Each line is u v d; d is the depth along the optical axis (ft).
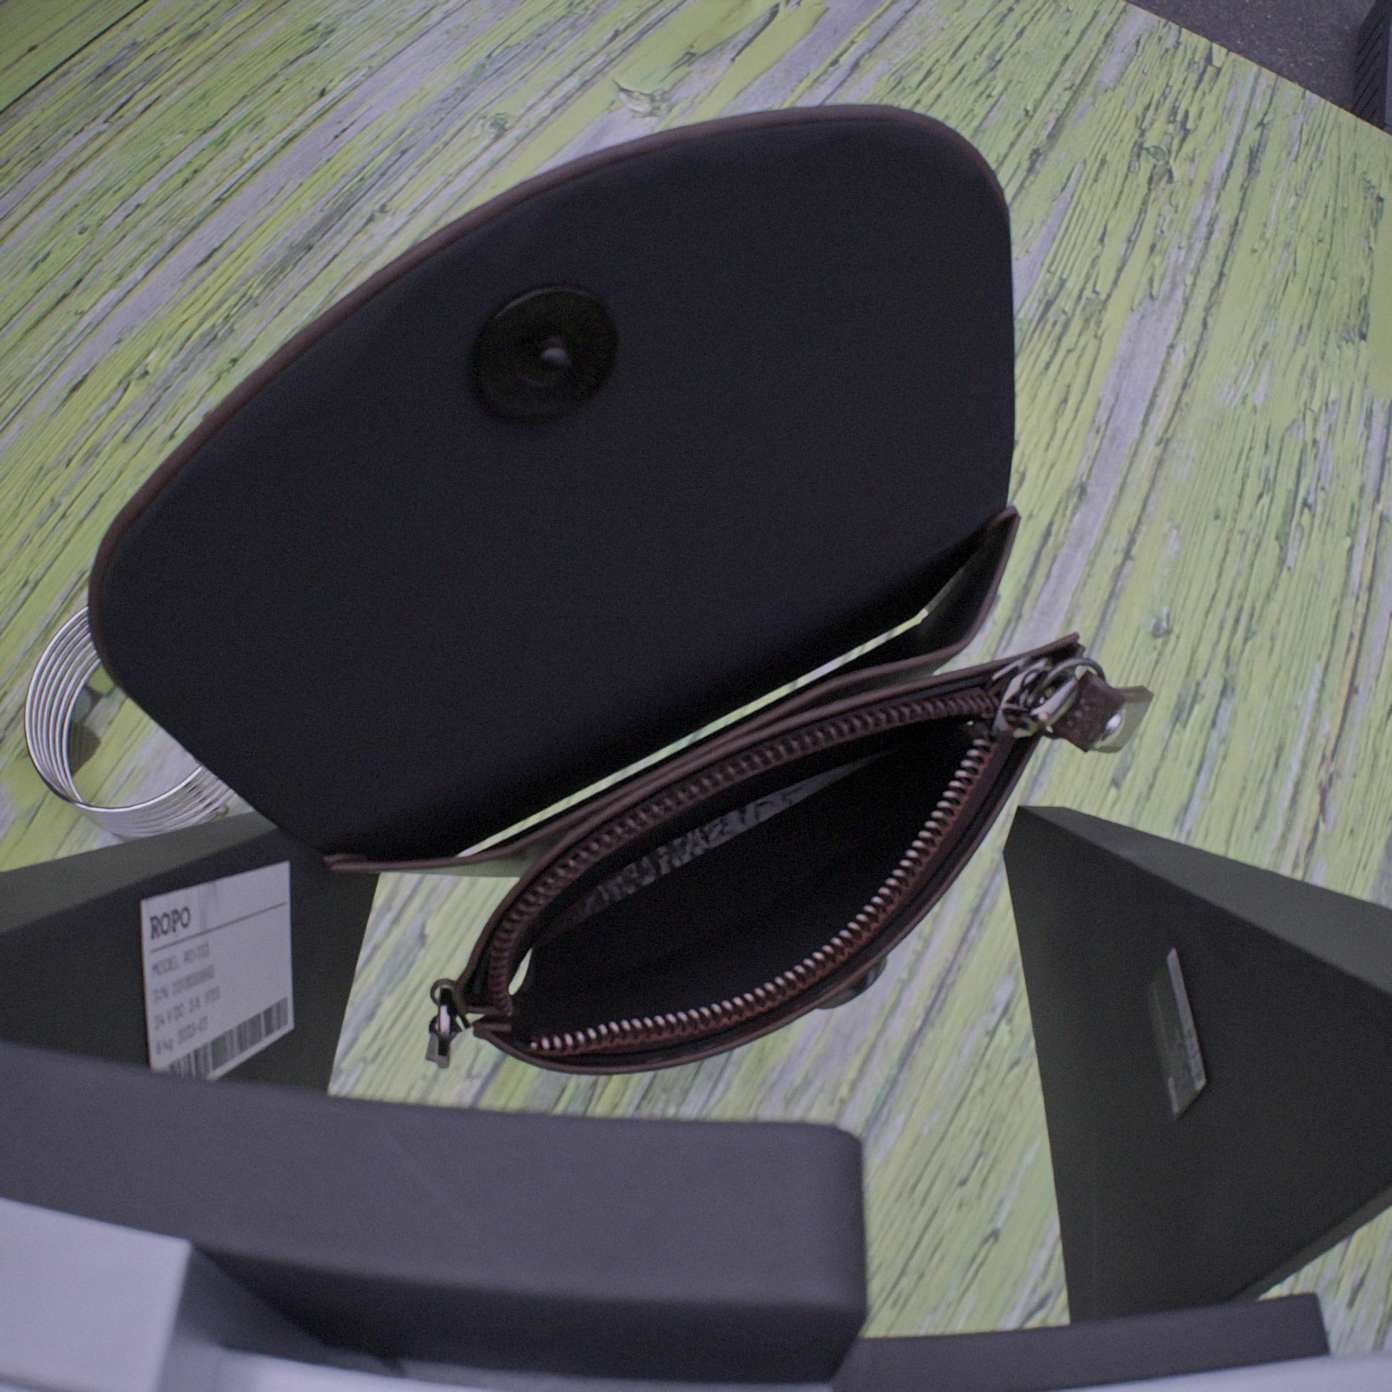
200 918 0.291
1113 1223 0.293
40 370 1.080
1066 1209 0.339
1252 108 1.407
